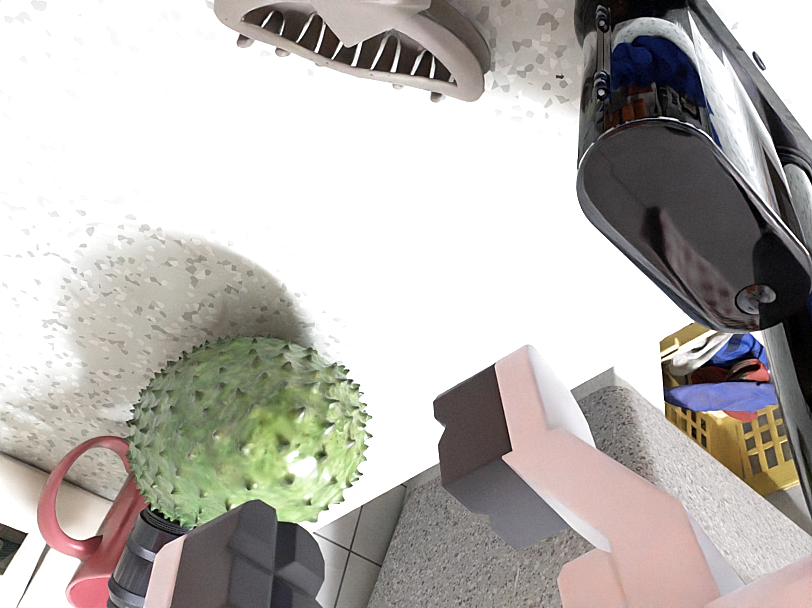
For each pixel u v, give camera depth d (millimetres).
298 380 328
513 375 94
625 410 981
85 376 450
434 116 324
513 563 915
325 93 318
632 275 380
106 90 321
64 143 340
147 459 348
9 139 340
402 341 419
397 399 453
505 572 914
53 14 299
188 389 336
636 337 413
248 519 102
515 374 93
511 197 351
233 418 312
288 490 313
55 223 371
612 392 1018
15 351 437
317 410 321
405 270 384
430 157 338
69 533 506
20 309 413
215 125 331
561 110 319
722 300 218
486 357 425
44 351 436
